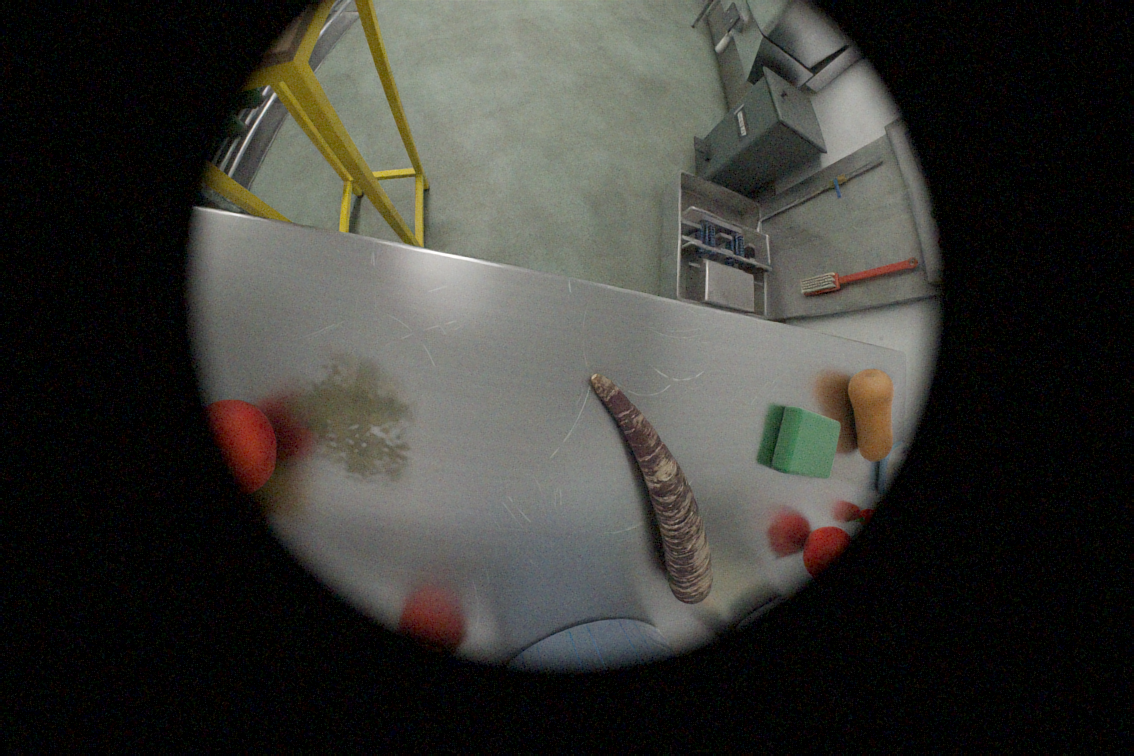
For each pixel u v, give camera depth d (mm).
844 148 863
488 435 181
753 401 238
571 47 1401
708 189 1253
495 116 1191
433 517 160
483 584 156
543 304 207
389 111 1072
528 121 1226
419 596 142
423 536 155
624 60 1483
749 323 253
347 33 1087
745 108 1053
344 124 1010
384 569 141
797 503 233
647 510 196
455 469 171
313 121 284
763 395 243
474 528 165
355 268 178
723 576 198
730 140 1150
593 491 189
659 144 1395
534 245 1120
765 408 241
